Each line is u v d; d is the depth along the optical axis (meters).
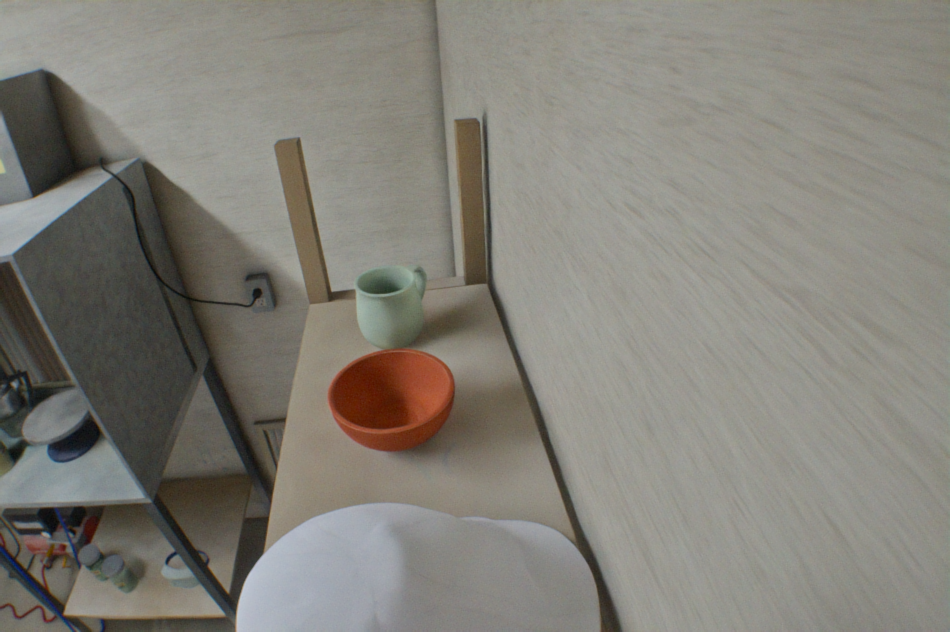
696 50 0.196
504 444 0.569
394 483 0.532
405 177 1.464
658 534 0.298
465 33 0.808
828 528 0.151
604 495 0.400
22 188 1.066
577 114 0.355
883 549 0.126
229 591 1.574
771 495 0.184
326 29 1.215
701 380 0.234
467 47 0.808
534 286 0.567
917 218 0.108
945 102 0.093
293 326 1.684
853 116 0.124
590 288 0.382
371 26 1.227
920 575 0.111
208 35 1.173
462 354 0.712
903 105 0.106
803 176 0.149
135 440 1.138
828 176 0.138
